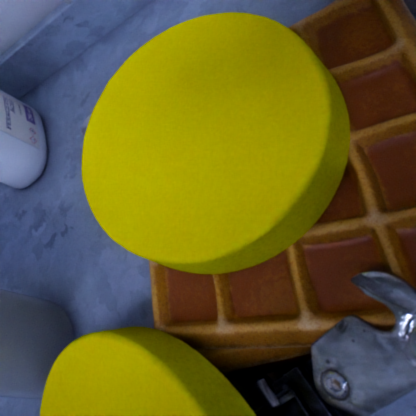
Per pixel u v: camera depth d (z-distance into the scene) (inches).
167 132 9.53
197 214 8.13
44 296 14.26
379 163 7.34
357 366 6.22
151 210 8.97
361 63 8.02
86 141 11.50
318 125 7.13
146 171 9.52
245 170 7.78
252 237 7.21
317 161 6.94
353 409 6.16
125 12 16.92
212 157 8.41
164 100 10.00
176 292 9.16
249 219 7.34
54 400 9.45
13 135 16.29
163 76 10.36
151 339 8.01
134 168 9.82
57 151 17.09
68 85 18.47
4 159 15.99
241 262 7.77
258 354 7.88
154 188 9.15
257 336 7.48
